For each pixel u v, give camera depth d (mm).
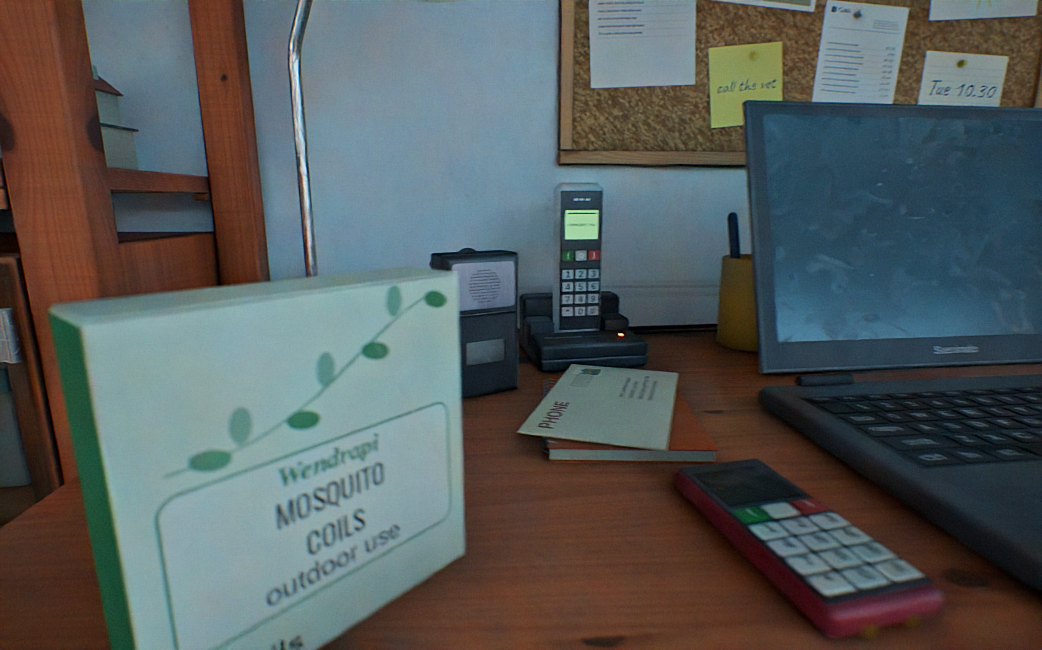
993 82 700
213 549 168
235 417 168
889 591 214
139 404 148
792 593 222
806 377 434
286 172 650
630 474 334
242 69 589
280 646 190
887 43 677
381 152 656
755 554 244
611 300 608
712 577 243
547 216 690
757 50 664
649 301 726
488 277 446
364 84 639
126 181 465
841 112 456
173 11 605
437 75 644
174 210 647
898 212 456
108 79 612
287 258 670
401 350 213
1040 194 475
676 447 347
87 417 148
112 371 143
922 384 441
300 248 669
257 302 169
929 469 301
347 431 199
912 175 460
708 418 420
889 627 214
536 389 484
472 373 454
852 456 333
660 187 696
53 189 345
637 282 719
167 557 159
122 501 148
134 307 154
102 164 366
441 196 673
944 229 460
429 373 226
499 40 643
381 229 674
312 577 196
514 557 256
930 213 460
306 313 181
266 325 172
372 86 640
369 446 208
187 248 560
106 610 175
